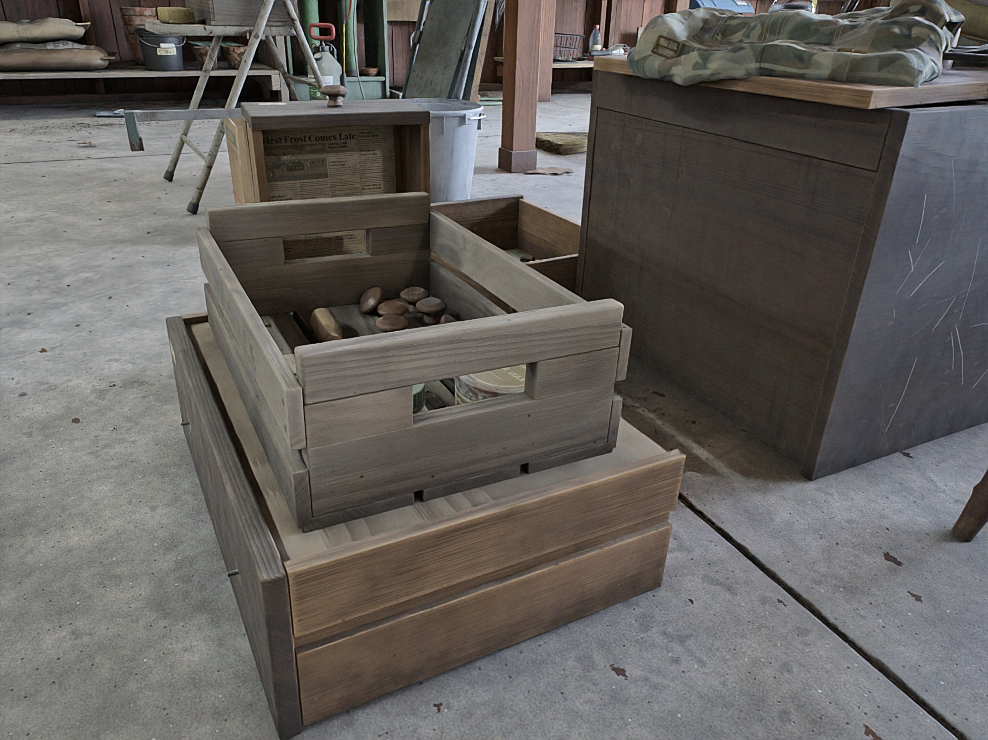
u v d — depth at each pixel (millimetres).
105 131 3029
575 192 2274
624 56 1070
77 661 646
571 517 636
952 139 767
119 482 881
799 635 694
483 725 599
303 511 559
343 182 1160
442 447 596
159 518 823
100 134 2964
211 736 584
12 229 1782
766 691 636
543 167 2601
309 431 533
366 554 543
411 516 593
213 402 726
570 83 4939
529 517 611
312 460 544
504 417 613
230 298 687
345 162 1148
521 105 2422
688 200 1030
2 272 1514
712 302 1024
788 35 892
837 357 849
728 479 919
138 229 1809
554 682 639
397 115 1028
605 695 628
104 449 944
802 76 809
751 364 978
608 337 630
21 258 1595
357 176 1165
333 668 574
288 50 3762
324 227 909
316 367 514
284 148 1105
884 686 644
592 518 650
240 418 718
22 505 838
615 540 687
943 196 799
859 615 718
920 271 838
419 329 556
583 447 672
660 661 662
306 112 994
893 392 918
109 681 628
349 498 574
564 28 4857
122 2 3742
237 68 3567
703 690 635
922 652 679
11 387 1083
